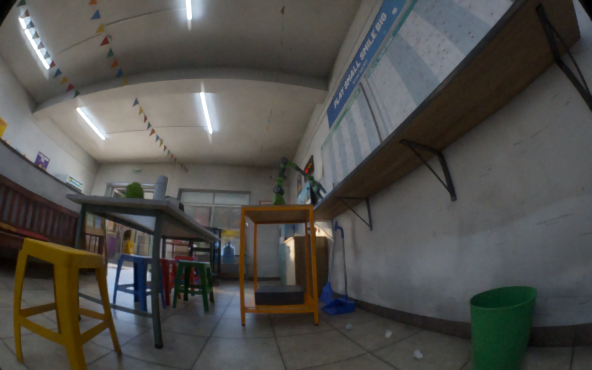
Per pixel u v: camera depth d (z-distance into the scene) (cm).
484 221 53.2
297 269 210.1
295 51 199.7
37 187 75.6
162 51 161.7
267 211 149.4
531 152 31.3
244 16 145.7
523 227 35.0
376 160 88.8
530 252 30.5
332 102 224.7
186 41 159.9
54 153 188.0
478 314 31.1
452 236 69.5
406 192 104.5
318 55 206.0
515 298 29.4
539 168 28.6
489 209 51.2
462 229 64.3
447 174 73.7
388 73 111.4
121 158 378.1
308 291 163.7
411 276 92.9
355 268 158.2
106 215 85.5
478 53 26.2
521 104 31.5
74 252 29.3
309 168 310.5
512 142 39.1
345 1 130.4
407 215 102.7
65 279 22.7
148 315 59.6
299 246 220.2
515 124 36.3
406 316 88.3
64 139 214.2
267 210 136.9
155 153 388.1
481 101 42.1
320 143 269.7
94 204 66.9
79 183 257.4
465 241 61.9
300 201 322.1
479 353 25.7
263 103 289.7
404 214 105.4
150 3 93.8
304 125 350.6
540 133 26.2
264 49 193.8
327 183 233.9
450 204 72.3
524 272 31.3
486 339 25.2
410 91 93.2
